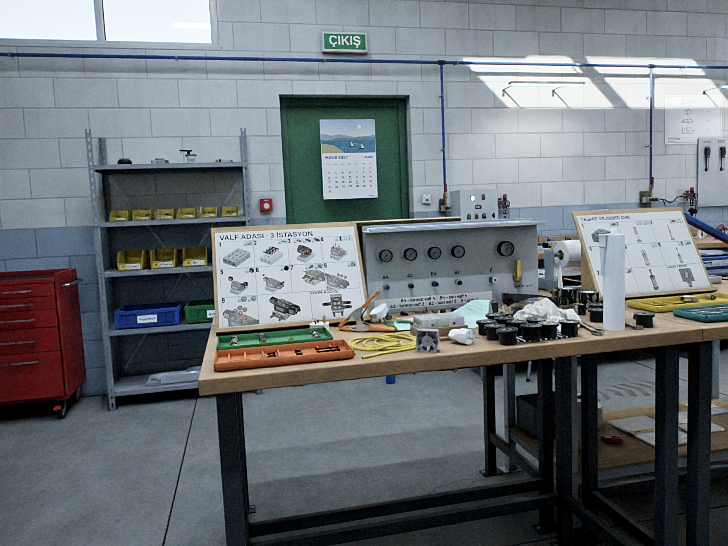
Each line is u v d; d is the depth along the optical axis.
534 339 1.318
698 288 1.888
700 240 4.467
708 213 5.043
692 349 1.469
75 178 3.866
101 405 3.786
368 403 3.593
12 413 3.700
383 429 3.148
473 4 4.394
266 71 4.089
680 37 4.829
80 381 3.795
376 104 4.425
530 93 4.564
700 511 1.490
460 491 2.010
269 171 4.153
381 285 1.776
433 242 1.803
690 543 1.519
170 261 3.719
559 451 1.949
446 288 1.826
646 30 4.751
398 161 4.524
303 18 4.116
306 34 4.130
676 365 1.434
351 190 4.297
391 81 4.300
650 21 4.752
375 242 1.760
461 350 1.276
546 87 4.590
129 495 2.507
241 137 3.709
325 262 1.698
